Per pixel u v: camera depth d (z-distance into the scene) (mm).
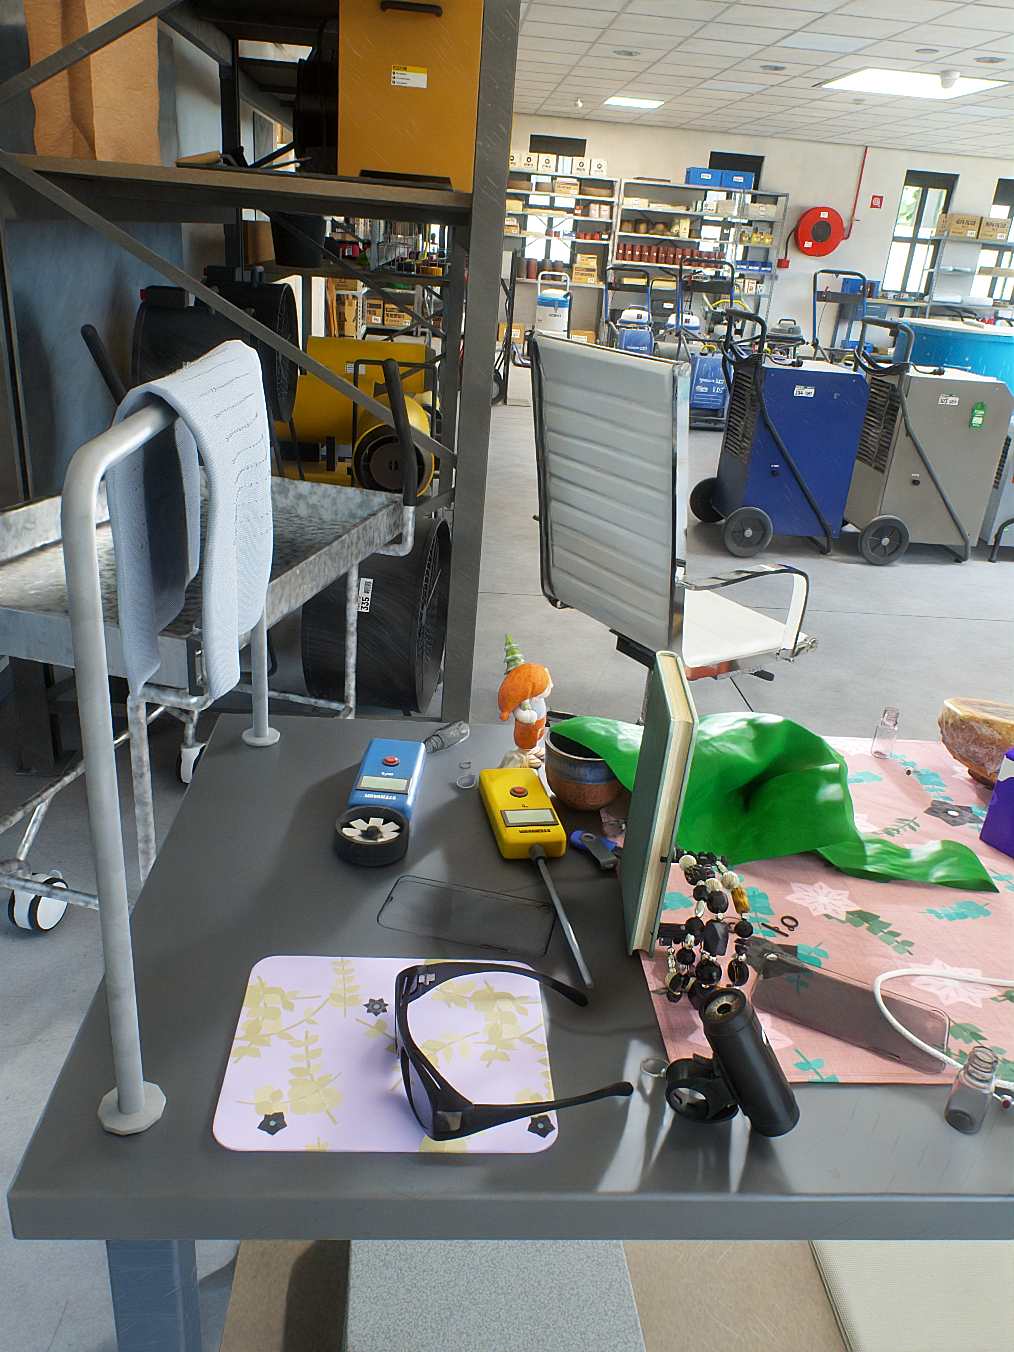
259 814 947
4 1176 1473
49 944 1936
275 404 3715
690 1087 642
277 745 1072
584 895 870
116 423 593
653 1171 616
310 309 7378
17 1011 1771
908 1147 648
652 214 13130
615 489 2215
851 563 4825
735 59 7904
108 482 604
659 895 777
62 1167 587
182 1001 717
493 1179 602
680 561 2113
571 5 6542
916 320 5635
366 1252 1079
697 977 700
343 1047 685
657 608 2215
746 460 5009
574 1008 741
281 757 1049
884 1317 1140
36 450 2990
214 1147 607
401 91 2455
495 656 3423
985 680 3571
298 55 7574
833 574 4632
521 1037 707
